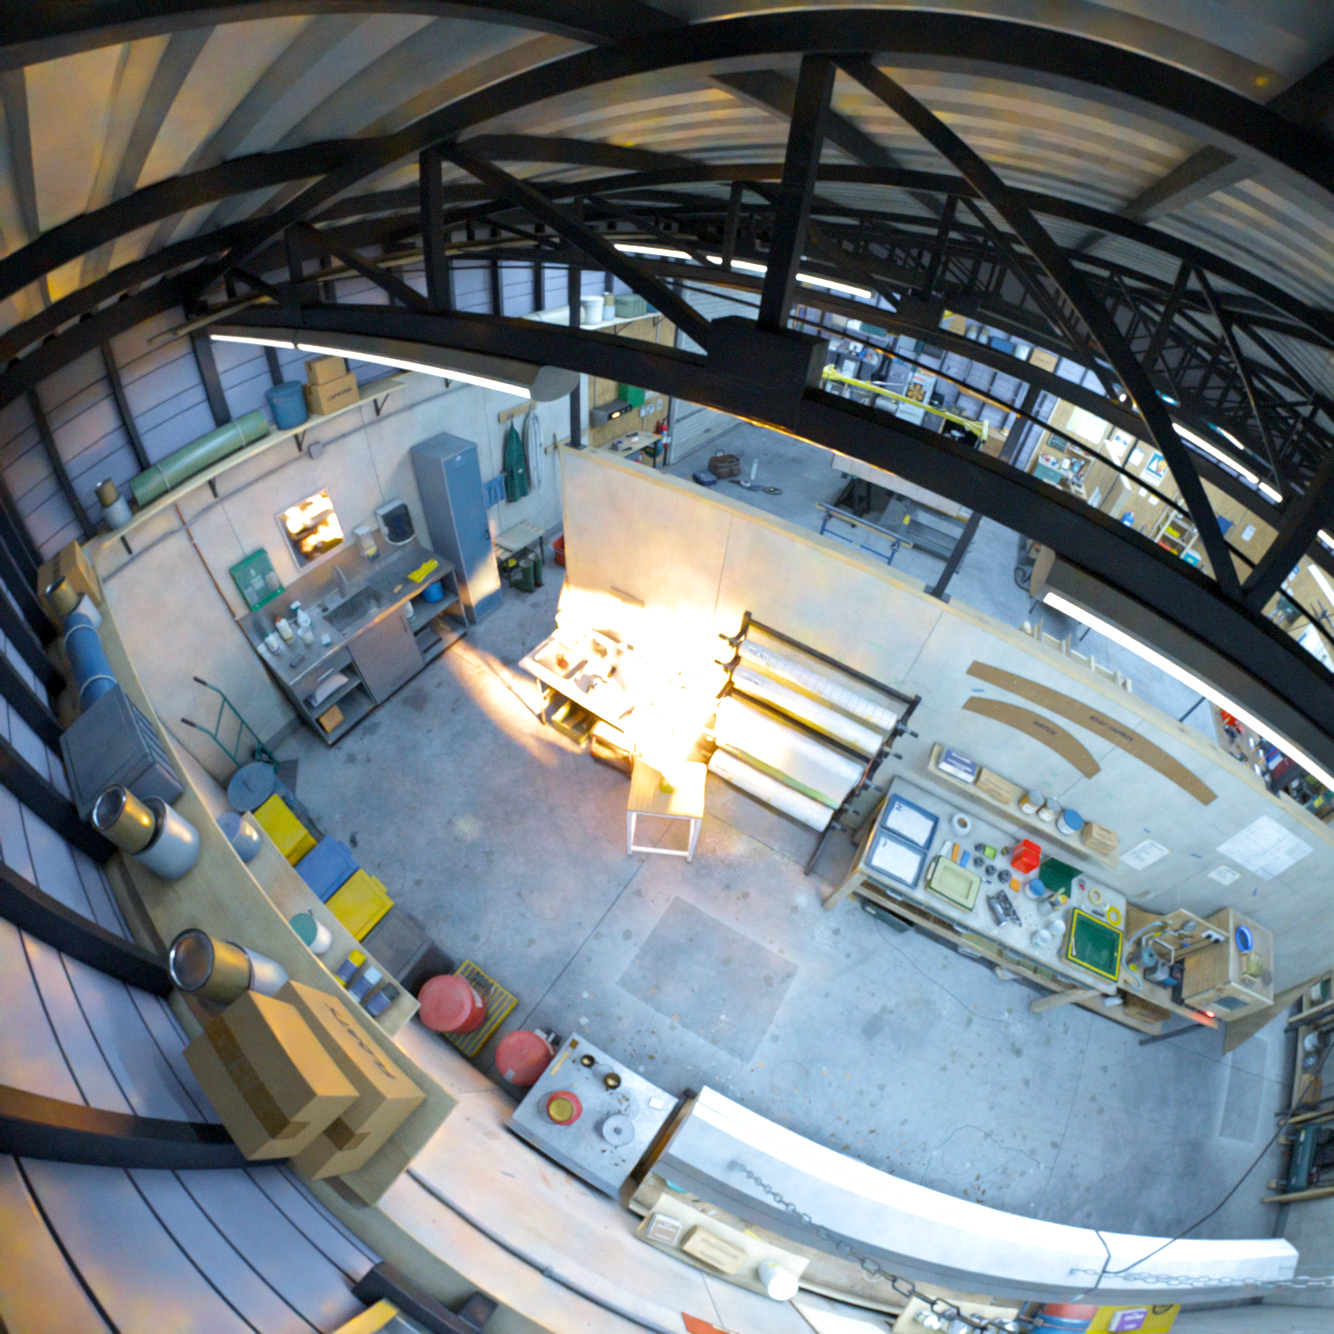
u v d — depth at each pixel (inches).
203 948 25.20
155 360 67.79
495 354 39.61
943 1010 120.17
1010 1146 93.40
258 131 19.38
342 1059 25.25
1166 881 100.64
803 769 123.26
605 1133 69.52
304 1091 19.42
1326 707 20.01
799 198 22.32
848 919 136.89
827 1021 117.47
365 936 96.97
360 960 69.82
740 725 125.45
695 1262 48.00
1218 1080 95.26
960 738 112.84
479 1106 70.91
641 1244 48.34
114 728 36.18
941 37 12.08
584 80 20.50
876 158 53.32
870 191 98.00
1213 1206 62.47
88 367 52.62
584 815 149.70
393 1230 22.56
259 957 31.12
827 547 102.10
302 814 117.00
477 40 18.24
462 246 87.66
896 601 100.85
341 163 31.86
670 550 124.50
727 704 126.01
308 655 131.11
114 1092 13.30
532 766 158.16
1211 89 6.37
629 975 121.09
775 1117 100.48
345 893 100.57
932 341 67.60
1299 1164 52.25
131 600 85.31
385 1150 26.47
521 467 194.06
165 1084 19.18
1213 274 38.06
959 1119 99.74
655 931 129.71
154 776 37.55
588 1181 61.89
